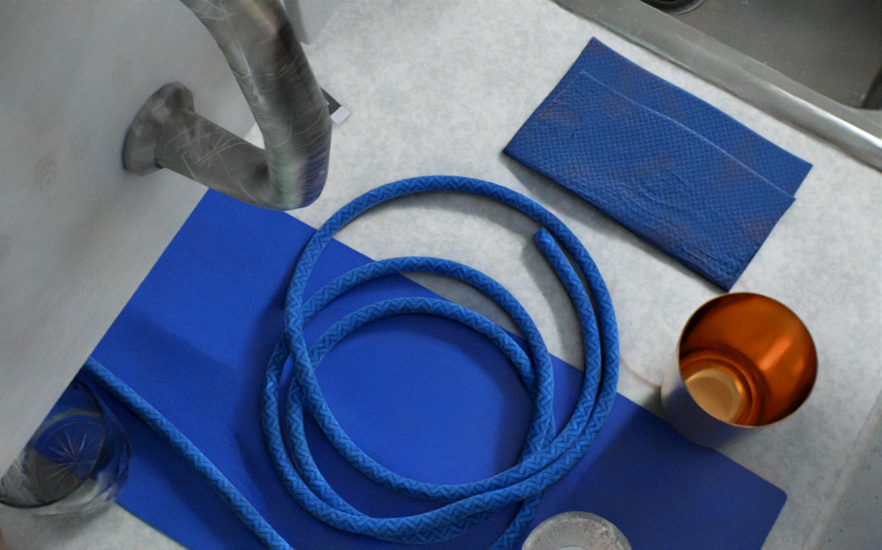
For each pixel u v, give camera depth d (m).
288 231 0.845
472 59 0.887
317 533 0.782
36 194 0.227
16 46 0.197
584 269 0.828
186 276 0.835
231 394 0.808
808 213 0.849
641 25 0.890
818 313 0.826
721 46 0.886
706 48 0.886
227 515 0.785
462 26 0.895
